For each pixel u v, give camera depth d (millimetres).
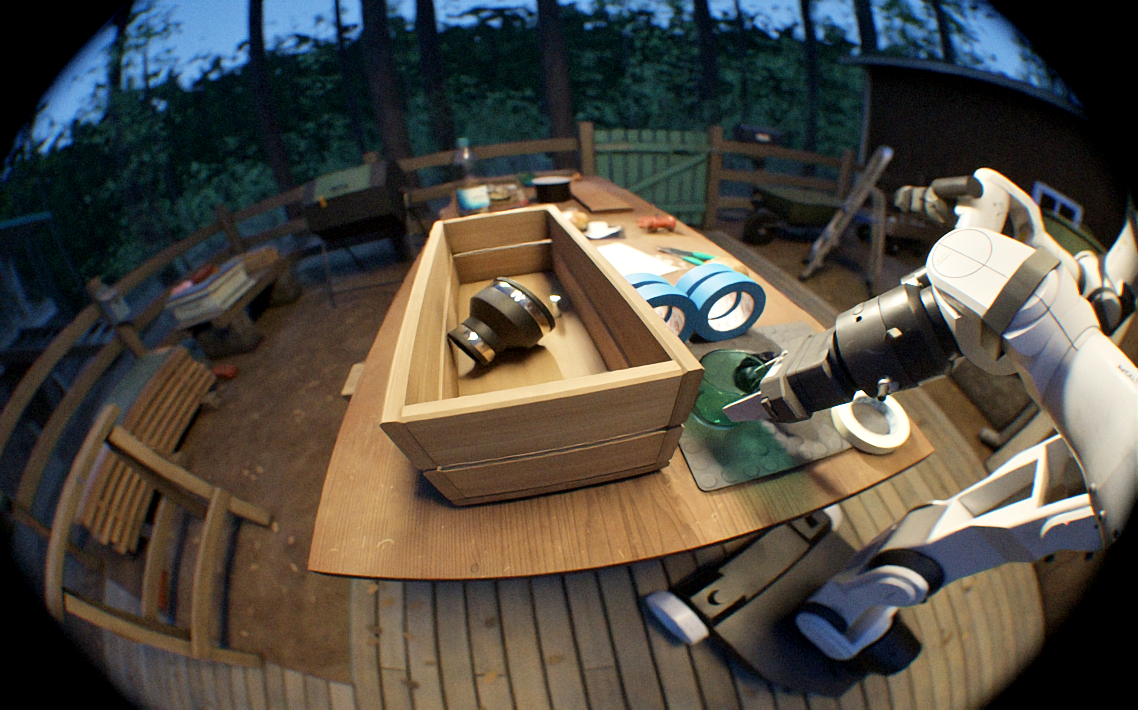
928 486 838
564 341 492
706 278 472
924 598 206
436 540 296
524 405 217
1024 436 572
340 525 304
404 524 310
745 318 492
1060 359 50
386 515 318
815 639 407
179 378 1283
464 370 457
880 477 289
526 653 647
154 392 1065
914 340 159
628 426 259
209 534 660
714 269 471
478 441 236
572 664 613
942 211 280
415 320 302
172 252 1643
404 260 2883
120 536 548
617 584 816
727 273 451
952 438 966
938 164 2195
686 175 2633
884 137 2821
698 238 882
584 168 2499
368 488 345
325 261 2149
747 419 311
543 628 714
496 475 278
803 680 360
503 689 543
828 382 227
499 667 607
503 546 291
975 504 225
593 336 473
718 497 314
